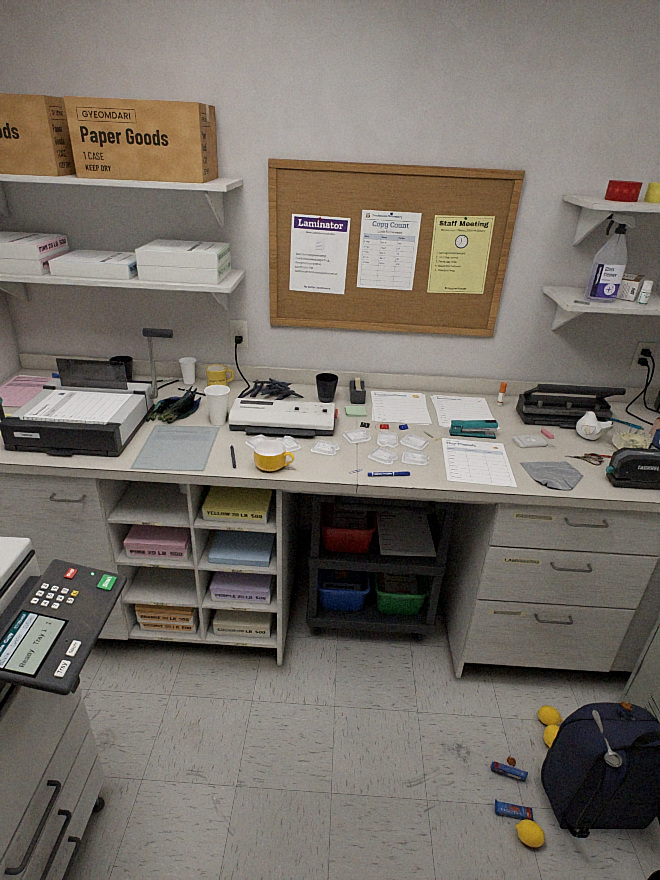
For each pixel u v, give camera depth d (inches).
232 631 83.21
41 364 92.33
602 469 71.55
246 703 79.13
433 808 67.75
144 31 70.03
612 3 66.49
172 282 75.19
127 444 71.80
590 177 75.72
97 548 73.97
